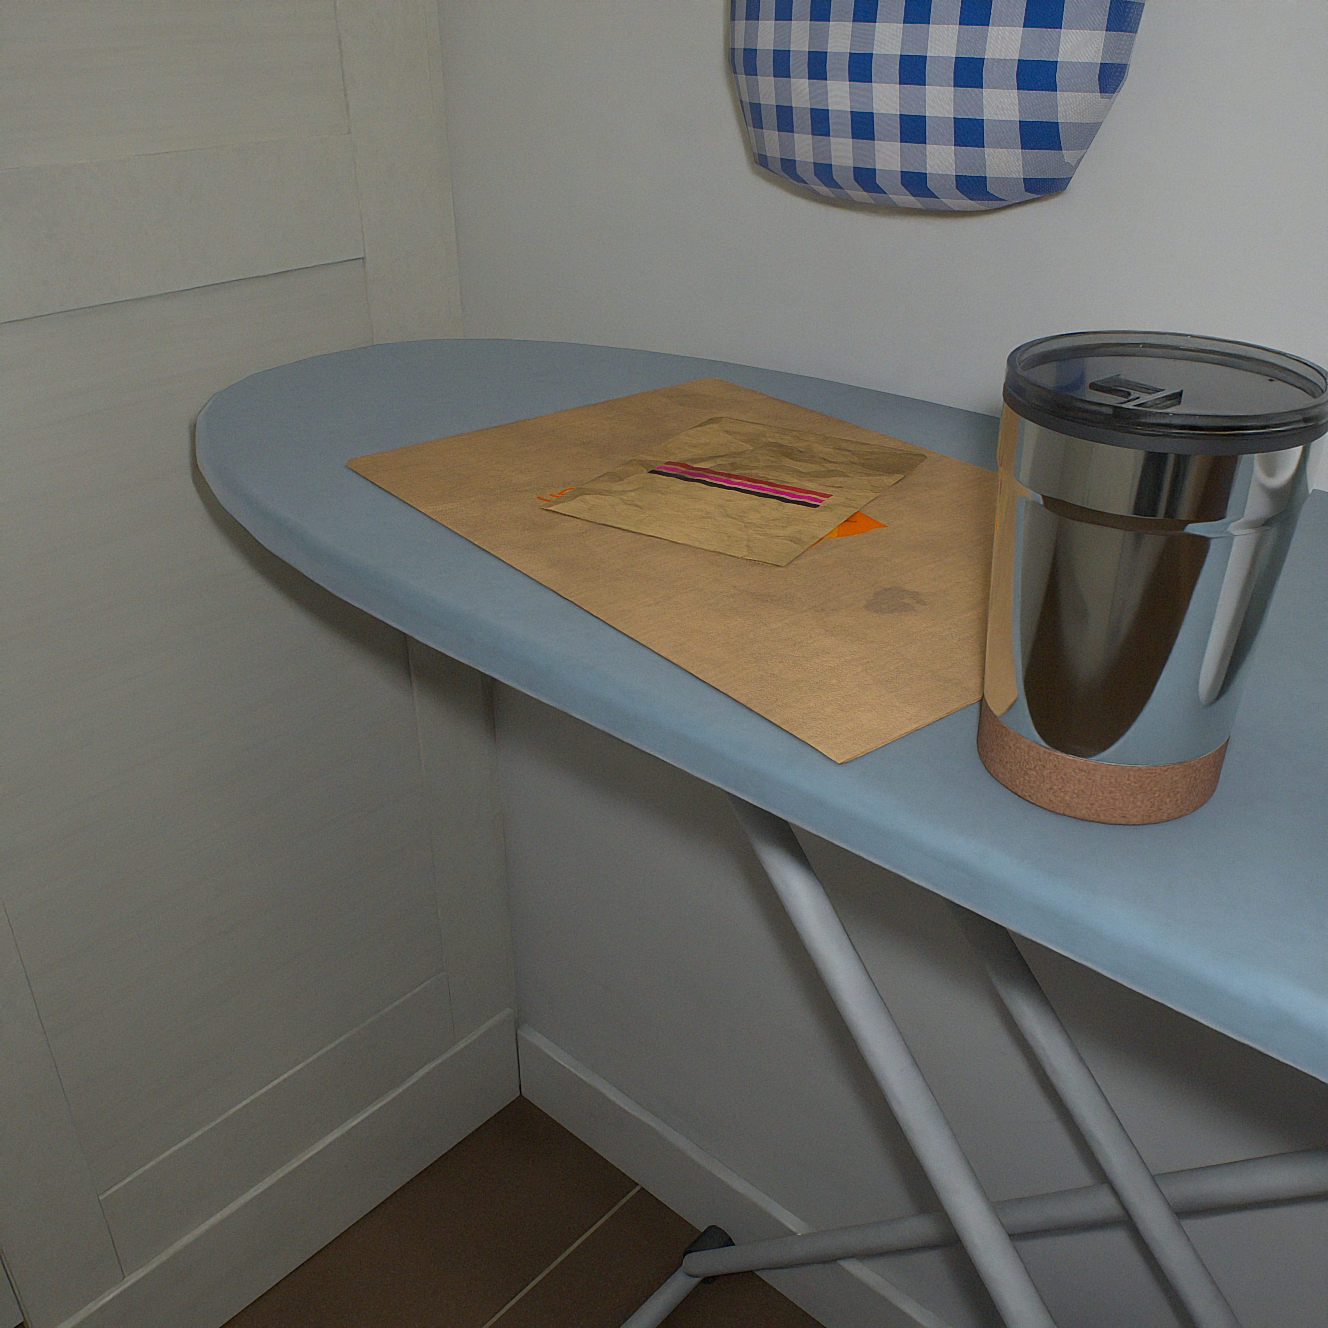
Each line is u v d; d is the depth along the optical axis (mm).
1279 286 612
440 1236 1268
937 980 938
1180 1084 823
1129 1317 930
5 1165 959
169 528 898
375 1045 1226
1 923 892
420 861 1200
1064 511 341
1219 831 378
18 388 791
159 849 978
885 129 579
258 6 826
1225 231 619
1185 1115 829
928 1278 1074
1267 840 374
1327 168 580
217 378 888
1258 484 323
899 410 740
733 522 585
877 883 944
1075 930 353
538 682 483
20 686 854
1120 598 343
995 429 708
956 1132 984
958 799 393
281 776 1043
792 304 807
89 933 955
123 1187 1050
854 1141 1074
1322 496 616
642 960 1192
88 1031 983
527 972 1347
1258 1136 797
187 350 865
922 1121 621
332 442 695
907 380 771
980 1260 621
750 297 828
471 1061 1336
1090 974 840
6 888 893
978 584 527
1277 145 591
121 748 925
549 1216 1288
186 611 929
